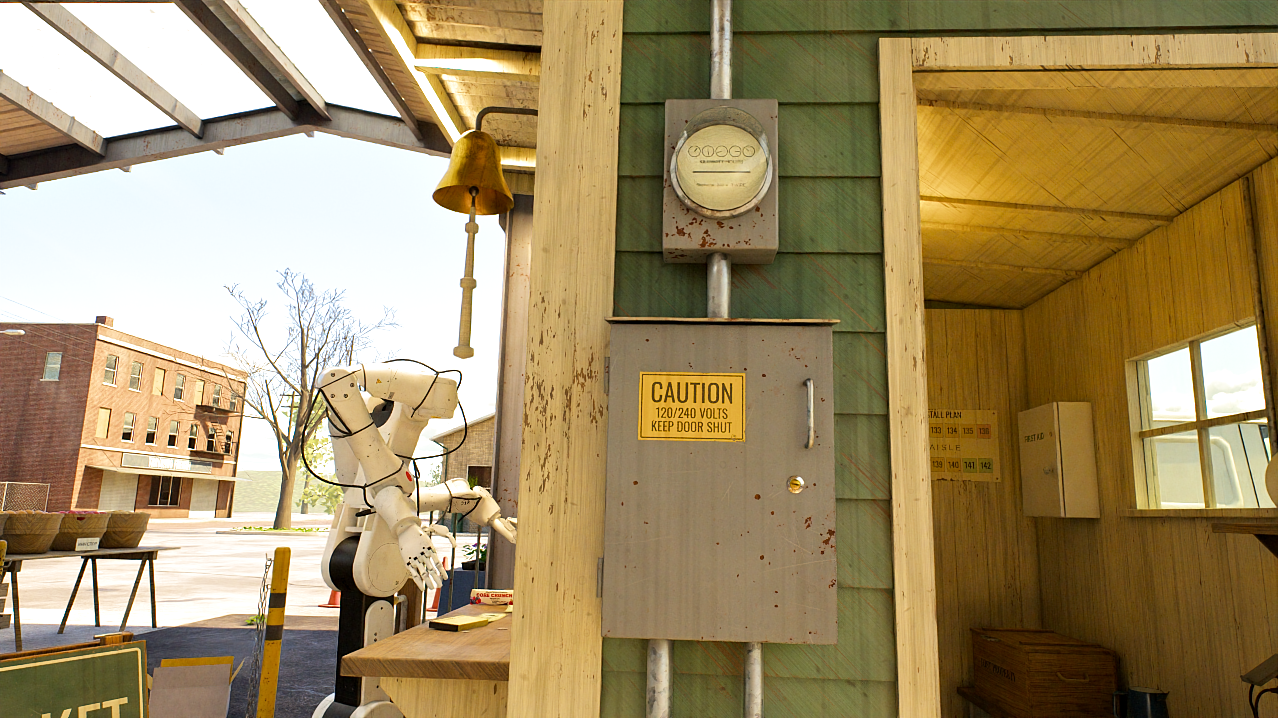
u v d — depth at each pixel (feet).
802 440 4.200
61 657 5.625
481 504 8.848
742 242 4.566
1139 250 9.726
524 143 9.588
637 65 5.166
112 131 29.816
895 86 5.003
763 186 4.558
